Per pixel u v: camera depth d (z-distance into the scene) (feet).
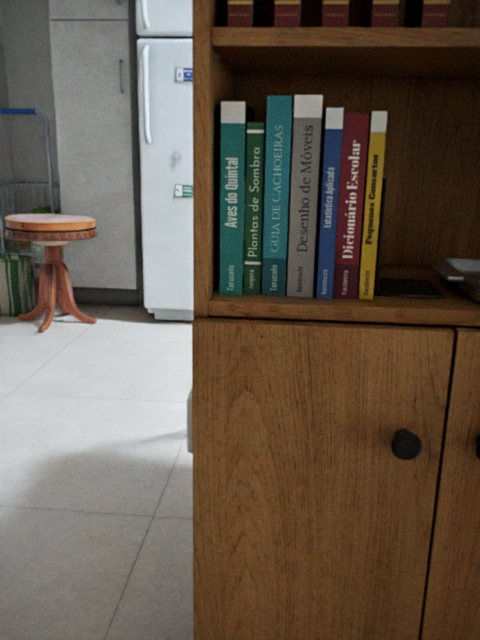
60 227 8.107
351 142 2.187
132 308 9.866
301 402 2.284
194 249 2.229
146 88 7.893
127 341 8.163
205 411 2.330
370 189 2.231
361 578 2.469
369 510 2.382
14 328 8.658
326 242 2.283
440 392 2.224
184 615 3.368
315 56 2.257
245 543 2.474
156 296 8.822
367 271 2.313
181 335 8.471
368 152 2.209
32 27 10.056
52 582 3.605
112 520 4.218
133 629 3.263
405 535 2.398
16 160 10.679
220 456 2.377
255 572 2.507
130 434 5.498
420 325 3.107
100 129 9.081
